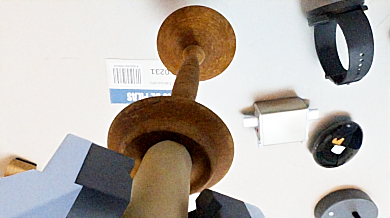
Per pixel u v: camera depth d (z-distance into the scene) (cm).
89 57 28.7
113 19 26.9
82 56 28.7
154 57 28.8
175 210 6.0
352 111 32.3
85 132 33.1
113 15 26.8
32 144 33.8
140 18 26.9
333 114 32.5
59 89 30.4
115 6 26.4
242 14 26.9
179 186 6.7
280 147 34.7
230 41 19.9
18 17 26.7
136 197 6.2
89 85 30.2
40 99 30.9
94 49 28.3
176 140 8.1
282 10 26.8
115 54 28.6
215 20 19.2
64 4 26.2
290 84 30.6
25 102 31.1
